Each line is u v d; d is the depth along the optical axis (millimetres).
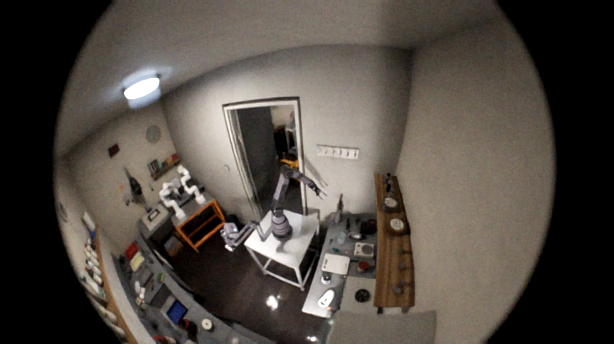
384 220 813
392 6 247
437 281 306
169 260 1696
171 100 1654
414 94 788
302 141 1428
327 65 968
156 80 606
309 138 1321
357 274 1024
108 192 928
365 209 1520
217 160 1898
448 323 128
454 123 387
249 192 2028
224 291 1479
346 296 734
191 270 1656
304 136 1326
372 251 1140
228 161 1825
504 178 140
